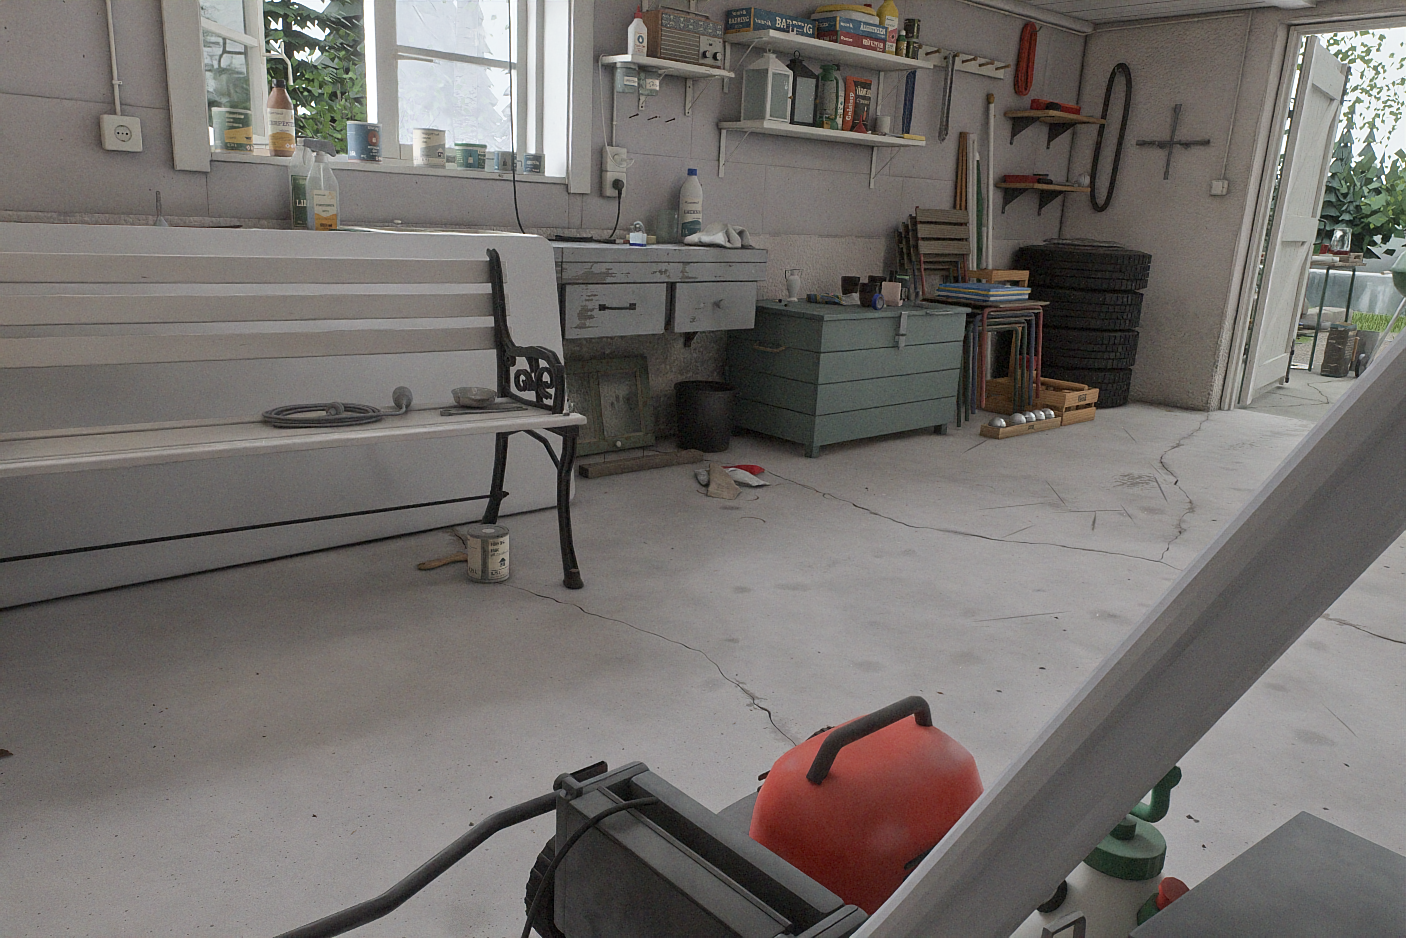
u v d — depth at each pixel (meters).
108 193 2.695
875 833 1.187
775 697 2.007
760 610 2.432
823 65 4.127
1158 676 0.247
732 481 3.468
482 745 1.781
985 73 5.017
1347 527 0.229
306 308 2.428
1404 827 1.693
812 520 3.153
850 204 4.602
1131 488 3.735
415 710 1.887
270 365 2.564
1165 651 0.245
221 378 2.490
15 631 2.131
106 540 2.340
